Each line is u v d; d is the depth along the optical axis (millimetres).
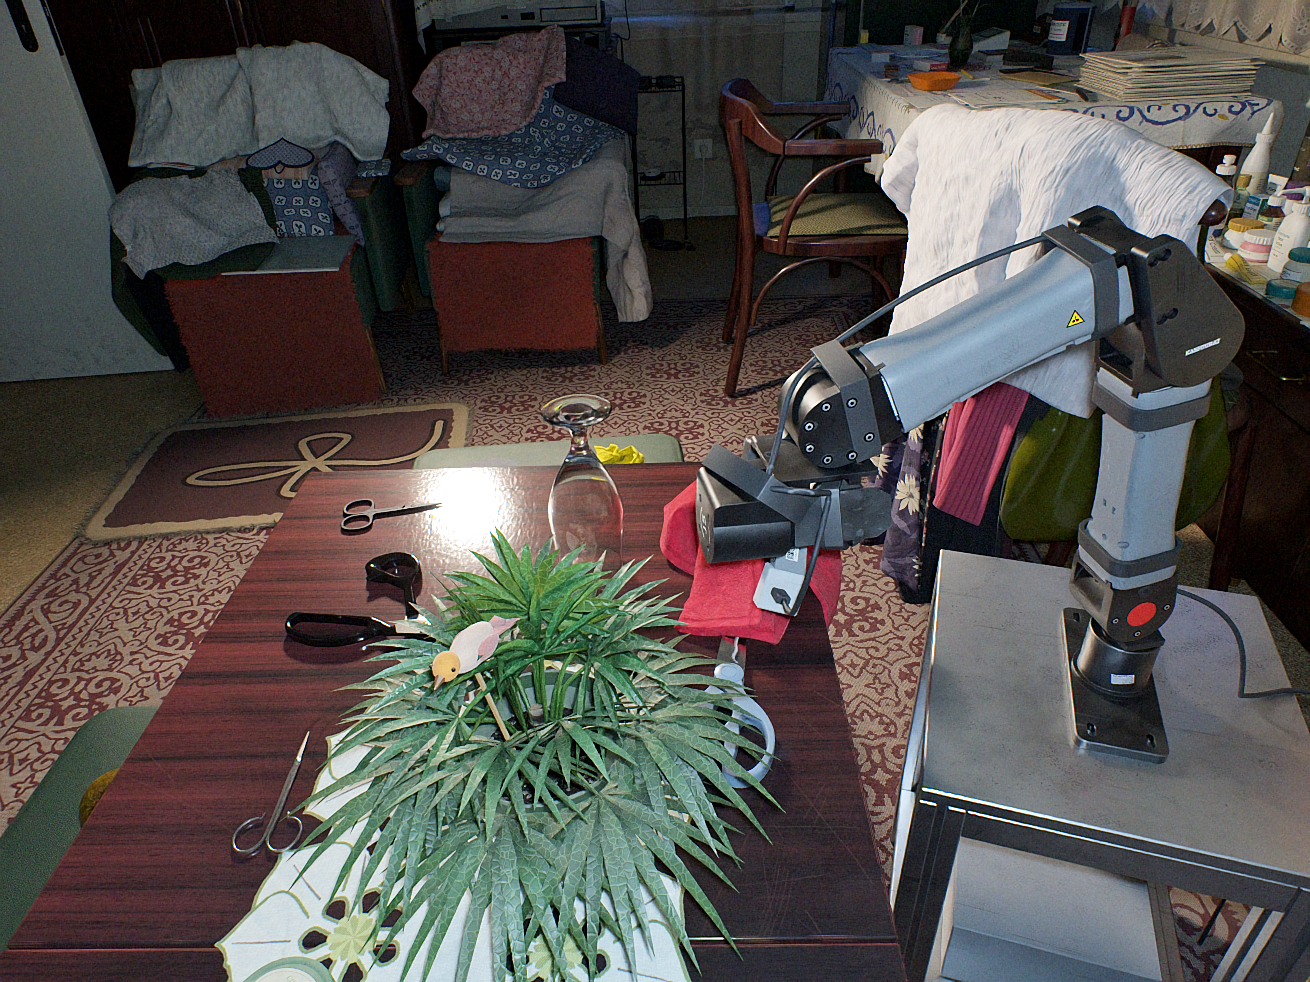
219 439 2418
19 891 821
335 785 578
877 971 553
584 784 522
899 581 1537
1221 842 697
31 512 2165
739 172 2177
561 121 2838
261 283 2375
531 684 666
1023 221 1167
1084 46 2526
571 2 3082
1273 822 710
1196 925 1172
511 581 565
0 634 1773
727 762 572
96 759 952
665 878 612
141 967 575
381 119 2768
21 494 2239
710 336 2893
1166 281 566
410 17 3283
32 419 2596
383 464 2269
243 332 2429
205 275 2336
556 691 608
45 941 593
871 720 1492
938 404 604
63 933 597
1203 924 1173
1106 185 1115
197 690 786
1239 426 1402
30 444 2465
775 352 2766
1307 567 1456
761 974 555
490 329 2608
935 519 1491
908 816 1172
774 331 2906
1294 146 2049
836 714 732
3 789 1444
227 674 802
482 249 2499
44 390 2764
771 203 2498
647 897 601
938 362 589
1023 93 2052
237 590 905
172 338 2534
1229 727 793
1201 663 860
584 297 2584
